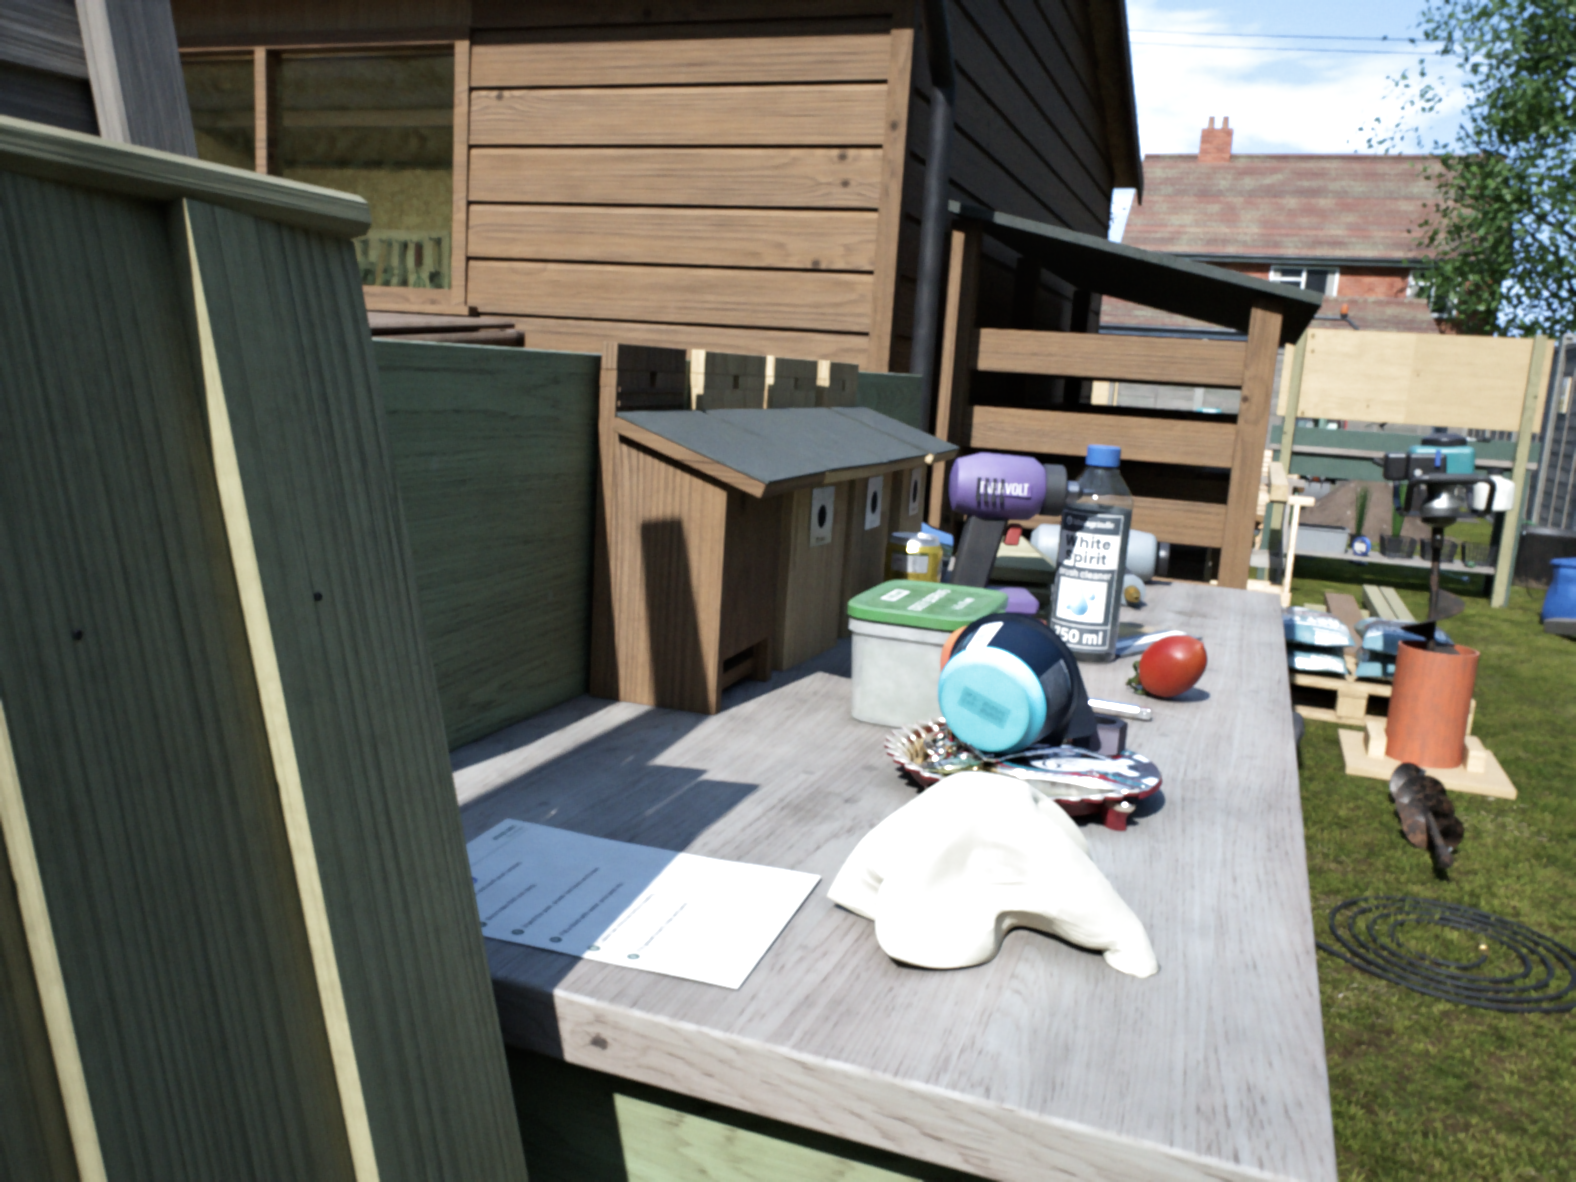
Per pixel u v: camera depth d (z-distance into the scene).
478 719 0.970
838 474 1.223
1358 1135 2.028
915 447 1.548
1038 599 1.450
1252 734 1.133
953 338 2.783
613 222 2.705
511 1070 0.667
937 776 0.870
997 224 2.703
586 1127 0.655
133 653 0.392
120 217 0.410
